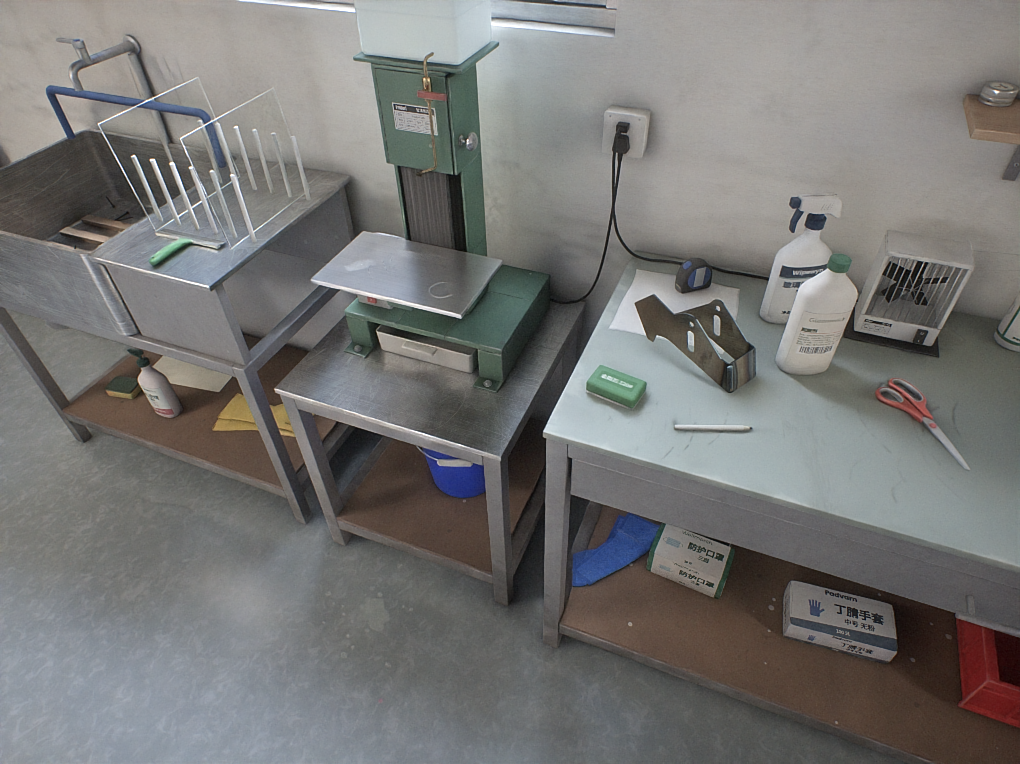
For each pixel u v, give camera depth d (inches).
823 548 42.18
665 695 62.46
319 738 60.31
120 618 69.27
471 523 70.47
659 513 46.22
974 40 42.23
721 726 60.36
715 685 58.57
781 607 62.81
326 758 59.08
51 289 64.06
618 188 58.20
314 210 70.93
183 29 64.90
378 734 60.45
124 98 69.31
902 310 50.17
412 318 59.39
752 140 51.31
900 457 42.50
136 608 70.06
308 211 63.41
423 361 61.06
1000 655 58.59
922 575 40.39
